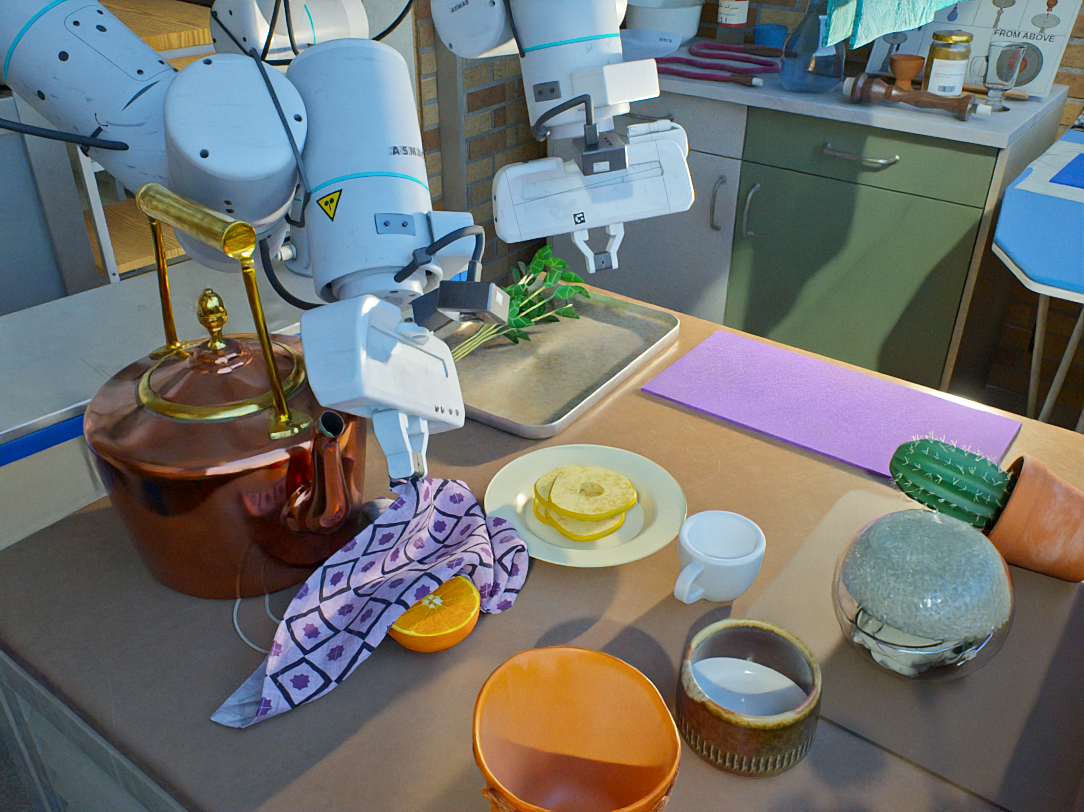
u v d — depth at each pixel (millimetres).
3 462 1158
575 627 714
